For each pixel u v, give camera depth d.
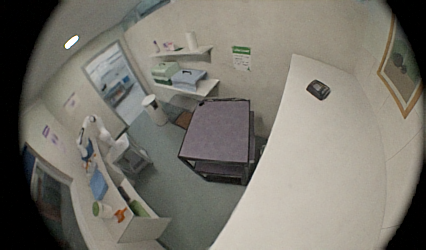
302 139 0.361
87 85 1.481
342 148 0.302
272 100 1.433
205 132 1.047
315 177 0.276
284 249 0.174
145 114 3.046
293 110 0.443
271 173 0.316
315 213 0.213
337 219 0.174
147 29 1.405
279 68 1.077
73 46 0.654
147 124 2.776
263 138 2.099
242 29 0.946
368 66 0.372
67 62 0.831
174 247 1.117
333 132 0.348
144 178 1.890
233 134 0.995
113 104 3.972
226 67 1.413
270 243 0.195
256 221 0.242
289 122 0.412
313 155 0.319
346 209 0.179
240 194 1.585
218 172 1.192
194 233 1.274
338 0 0.282
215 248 0.206
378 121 0.292
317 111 0.420
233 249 0.200
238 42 1.080
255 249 0.192
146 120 2.879
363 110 0.369
